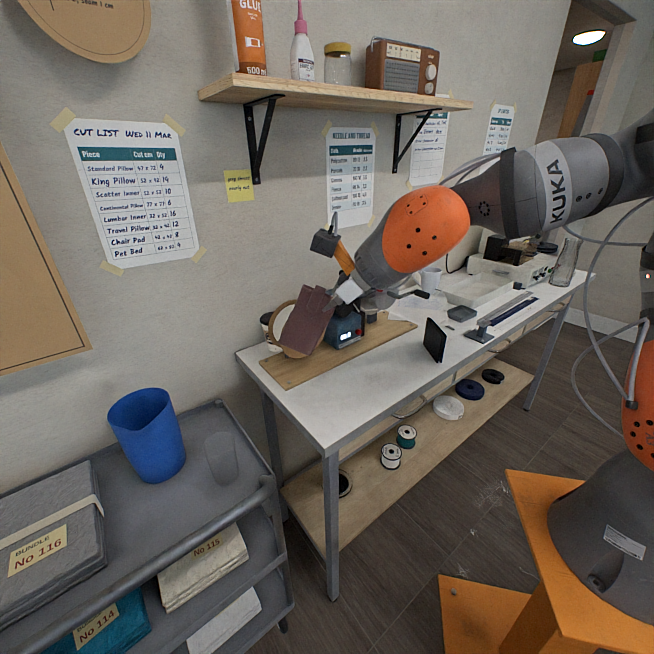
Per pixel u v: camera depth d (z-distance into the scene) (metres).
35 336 0.635
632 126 0.485
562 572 0.611
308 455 1.476
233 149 0.793
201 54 0.684
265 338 1.072
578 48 4.249
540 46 1.399
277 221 0.939
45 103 0.573
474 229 1.630
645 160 0.462
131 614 0.744
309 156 0.924
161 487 0.751
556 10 1.373
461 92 1.206
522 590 1.174
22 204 0.555
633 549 0.534
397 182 1.177
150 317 0.821
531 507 0.724
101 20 0.531
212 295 0.901
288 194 0.928
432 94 0.970
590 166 0.440
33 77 0.554
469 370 1.127
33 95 0.561
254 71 0.641
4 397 0.696
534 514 0.710
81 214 0.661
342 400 0.795
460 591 1.166
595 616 0.553
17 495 0.684
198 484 0.755
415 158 1.186
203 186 0.782
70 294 0.700
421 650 1.040
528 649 0.851
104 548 0.627
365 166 1.059
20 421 0.731
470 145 1.357
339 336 0.953
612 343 2.630
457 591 1.167
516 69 1.356
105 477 0.779
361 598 1.166
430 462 1.380
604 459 1.657
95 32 0.532
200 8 0.655
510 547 1.302
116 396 0.842
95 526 0.622
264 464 0.782
